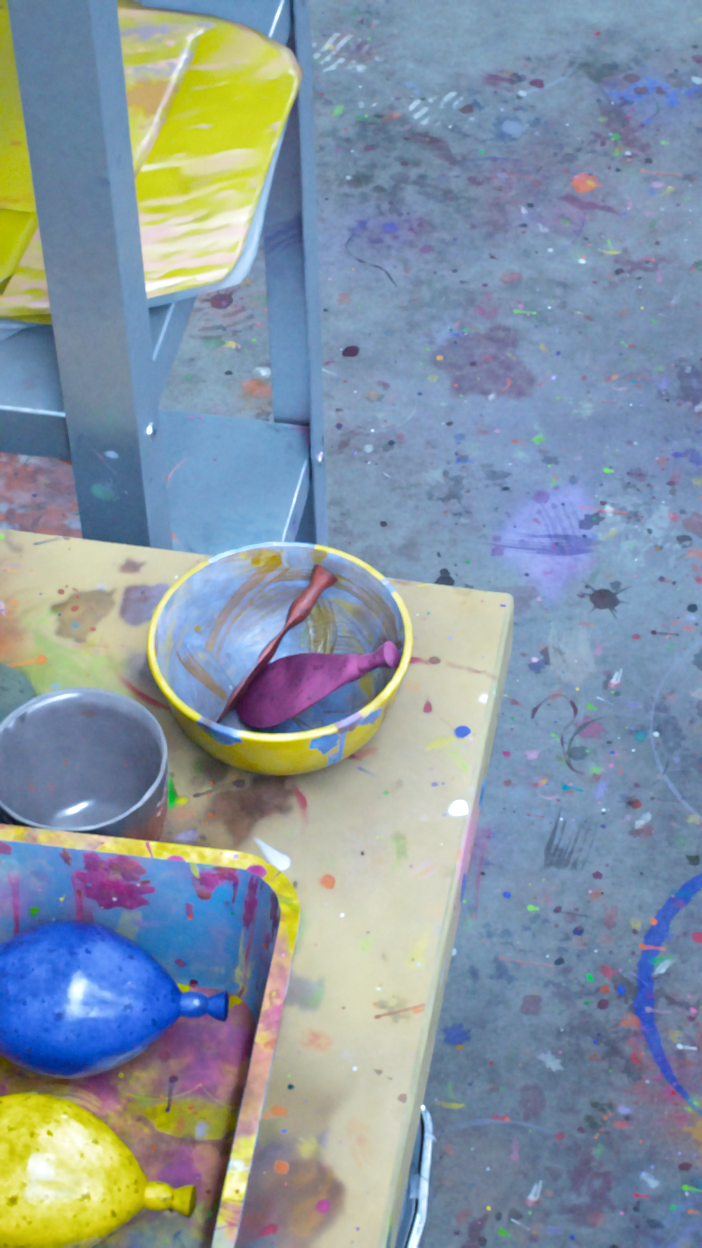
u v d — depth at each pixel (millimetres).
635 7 2919
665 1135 1917
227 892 964
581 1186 1889
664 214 2662
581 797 2138
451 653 1124
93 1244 899
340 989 1005
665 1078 1951
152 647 1055
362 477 2403
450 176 2712
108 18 1033
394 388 2487
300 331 1669
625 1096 1941
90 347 1147
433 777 1077
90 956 941
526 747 2176
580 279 2593
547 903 2065
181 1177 946
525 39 2880
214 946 986
